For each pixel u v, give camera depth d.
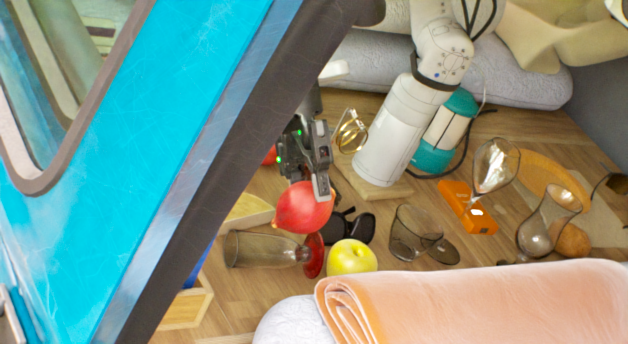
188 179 0.754
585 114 2.524
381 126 1.672
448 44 1.555
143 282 0.813
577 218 2.038
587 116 2.519
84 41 1.156
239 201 1.466
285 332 1.152
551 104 2.401
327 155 1.204
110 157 0.780
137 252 0.746
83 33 1.171
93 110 0.804
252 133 0.911
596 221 2.072
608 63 2.443
